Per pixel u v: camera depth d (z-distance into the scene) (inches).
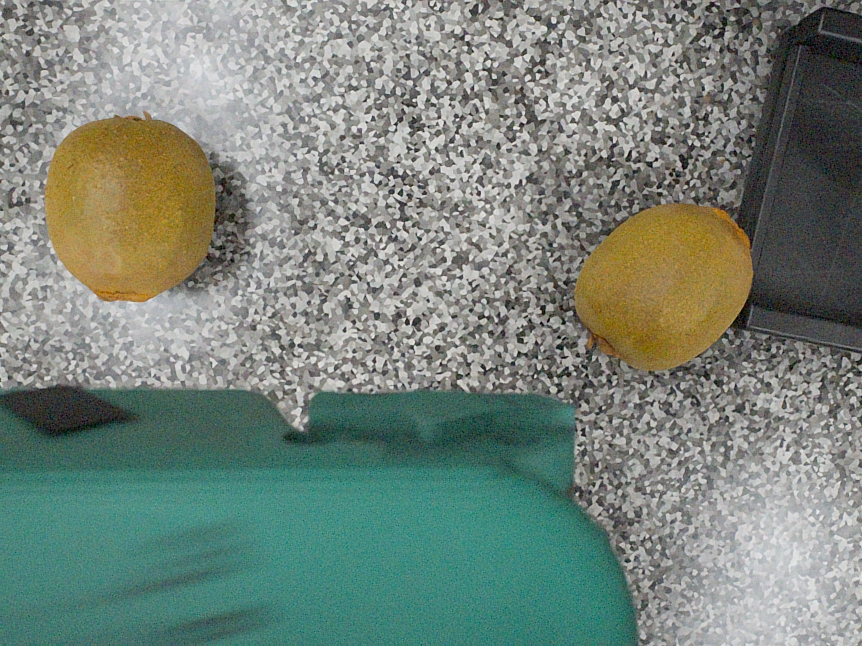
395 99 9.17
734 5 9.32
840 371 9.88
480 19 9.14
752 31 9.37
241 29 8.98
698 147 9.47
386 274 9.38
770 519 10.03
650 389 9.74
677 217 8.10
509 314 9.53
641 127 9.40
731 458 9.91
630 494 9.87
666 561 9.99
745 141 9.50
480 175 9.33
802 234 9.10
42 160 8.98
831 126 8.99
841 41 8.40
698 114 9.43
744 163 9.53
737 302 8.20
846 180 9.07
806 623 10.21
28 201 9.02
